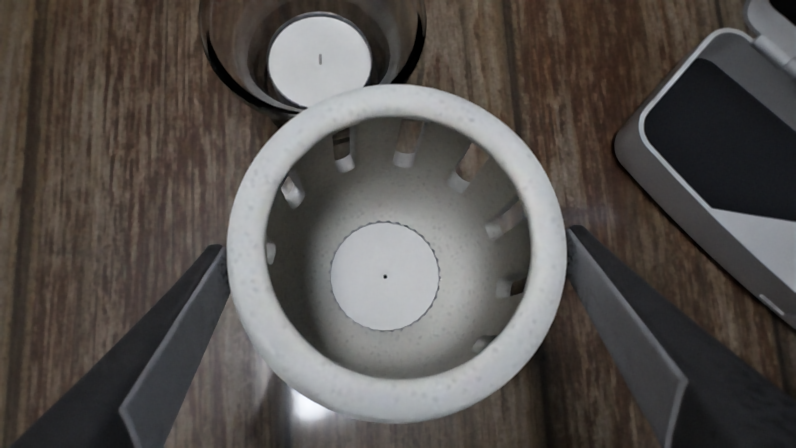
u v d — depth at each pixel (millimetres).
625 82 229
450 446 196
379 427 196
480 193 171
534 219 121
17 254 198
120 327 196
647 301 98
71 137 208
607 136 224
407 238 189
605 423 202
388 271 187
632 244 216
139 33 218
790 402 73
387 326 183
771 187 219
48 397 190
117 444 79
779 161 221
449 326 197
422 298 186
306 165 157
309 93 196
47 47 214
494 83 225
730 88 226
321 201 192
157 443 90
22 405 188
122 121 210
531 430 199
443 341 194
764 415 71
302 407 195
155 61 216
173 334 98
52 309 195
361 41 201
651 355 89
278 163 119
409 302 185
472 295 195
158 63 216
